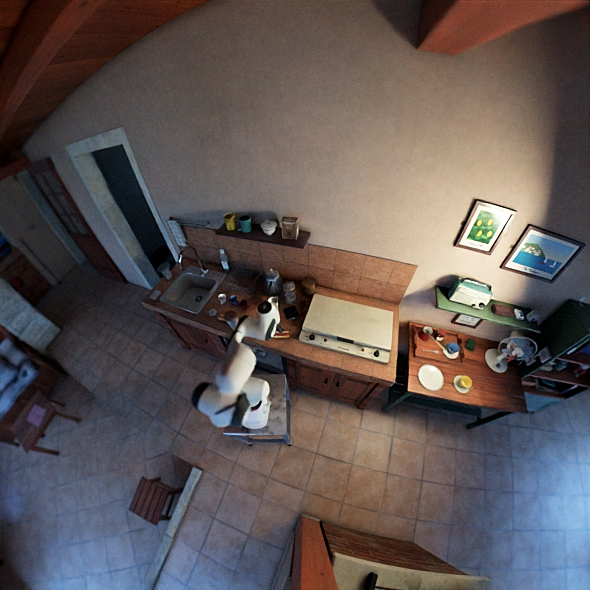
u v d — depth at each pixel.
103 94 1.062
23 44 0.316
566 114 0.479
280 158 1.136
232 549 1.196
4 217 2.240
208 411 0.672
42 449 1.528
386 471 1.521
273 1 0.584
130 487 1.608
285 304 1.666
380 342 1.337
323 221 1.345
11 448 1.617
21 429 1.484
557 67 0.393
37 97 0.828
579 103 0.425
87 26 0.469
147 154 1.363
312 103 0.879
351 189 1.135
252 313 1.622
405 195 1.049
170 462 1.816
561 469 1.168
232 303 1.667
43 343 2.345
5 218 2.259
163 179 1.497
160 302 1.733
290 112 0.939
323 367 1.378
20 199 2.411
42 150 1.642
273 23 0.654
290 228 1.325
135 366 2.258
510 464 1.347
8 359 1.817
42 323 2.312
